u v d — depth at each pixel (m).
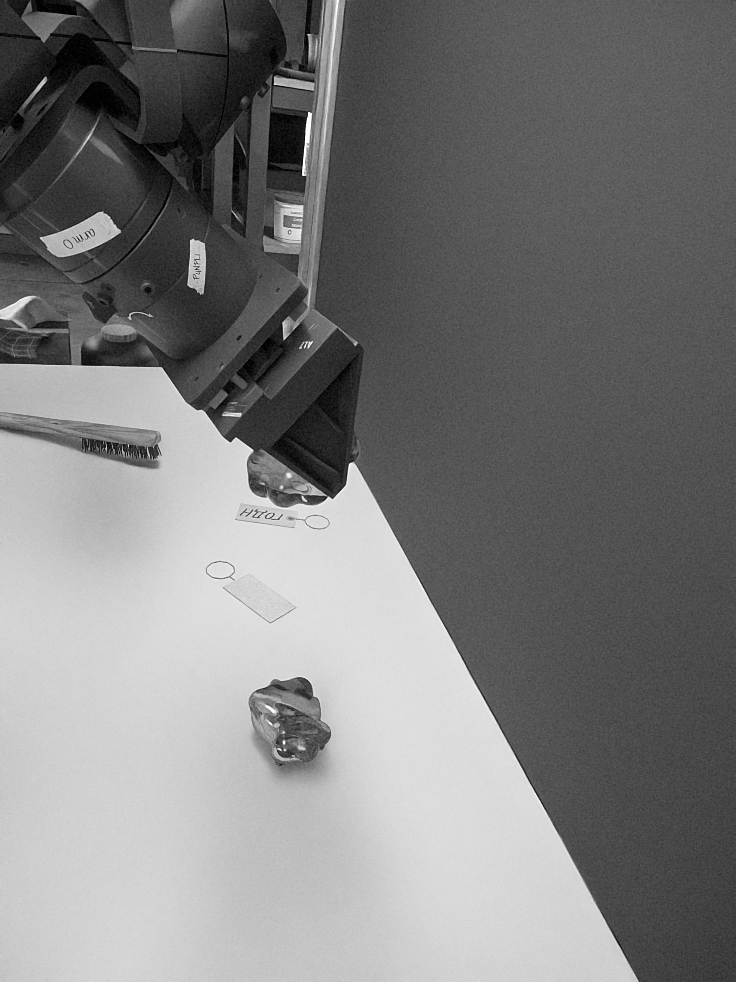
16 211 0.259
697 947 0.414
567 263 0.515
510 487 0.605
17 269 4.220
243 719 0.603
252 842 0.509
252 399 0.304
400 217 0.830
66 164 0.250
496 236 0.614
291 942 0.454
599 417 0.485
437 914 0.483
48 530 0.793
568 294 0.515
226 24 0.257
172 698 0.612
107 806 0.517
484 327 0.640
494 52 0.607
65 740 0.561
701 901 0.409
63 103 0.249
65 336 2.409
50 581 0.720
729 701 0.385
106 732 0.572
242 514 0.871
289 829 0.522
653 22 0.424
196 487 0.915
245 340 0.299
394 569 0.821
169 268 0.284
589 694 0.506
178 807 0.525
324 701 0.633
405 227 0.816
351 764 0.579
